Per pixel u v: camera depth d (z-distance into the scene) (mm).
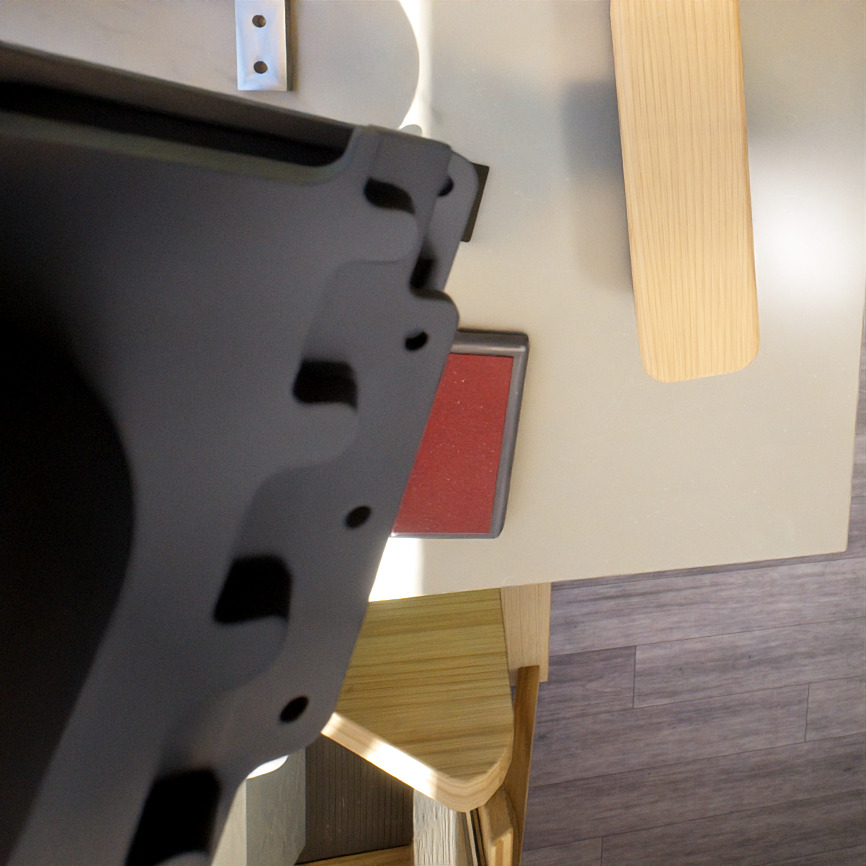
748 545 259
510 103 226
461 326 229
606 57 231
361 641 308
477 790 251
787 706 1147
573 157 232
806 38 244
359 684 287
